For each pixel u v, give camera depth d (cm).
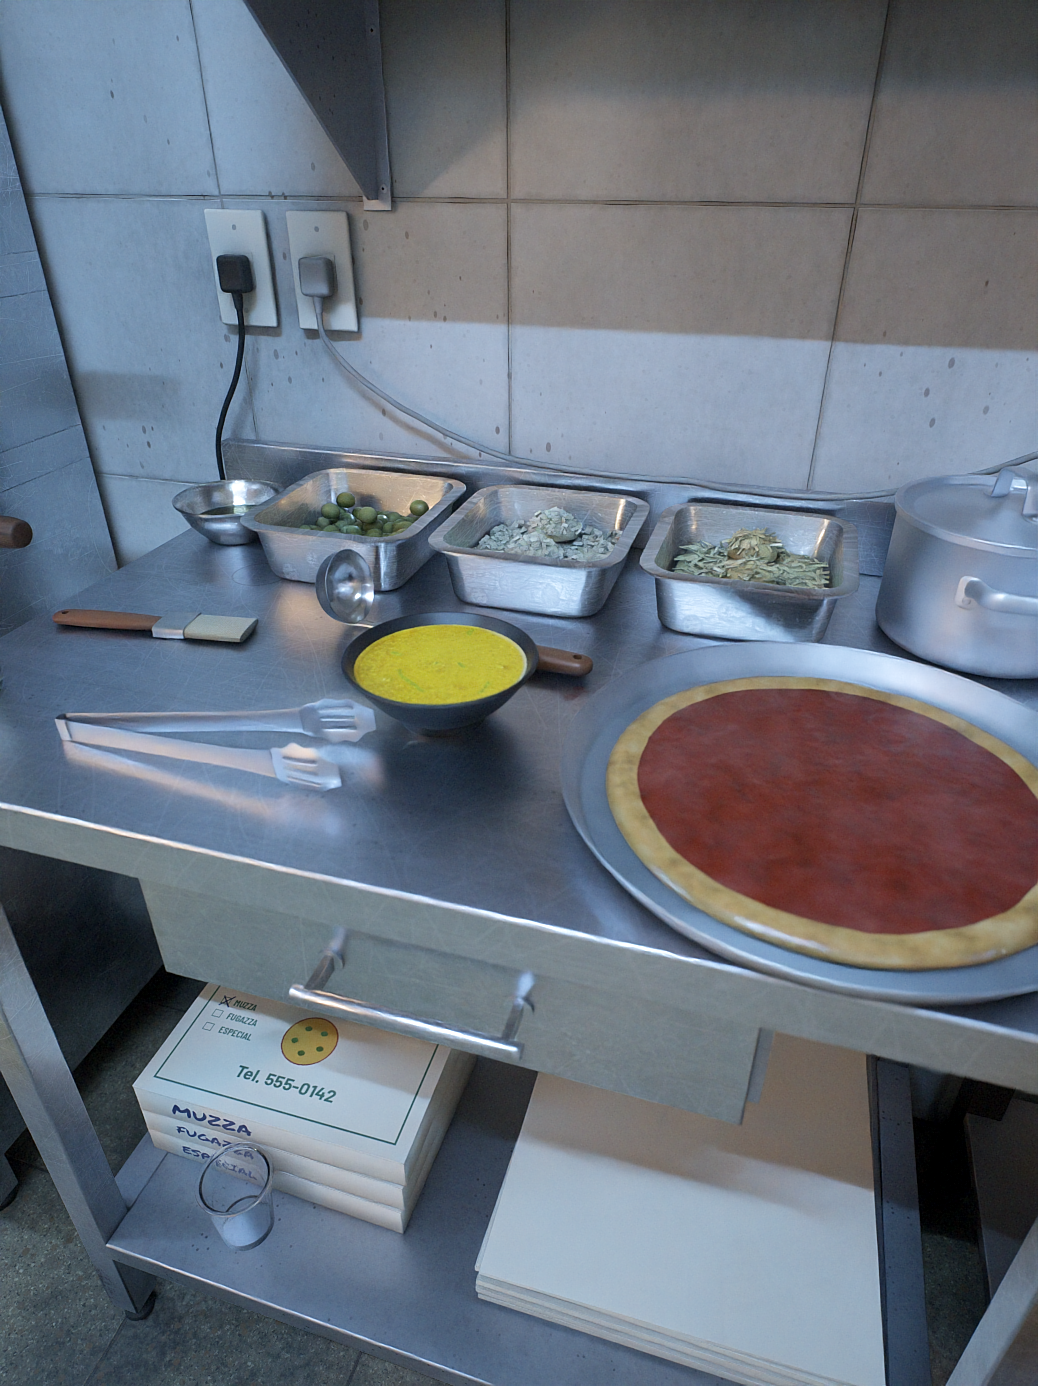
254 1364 108.7
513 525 97.7
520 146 86.3
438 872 55.4
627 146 83.7
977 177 77.2
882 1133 112.9
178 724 67.4
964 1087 118.4
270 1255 100.5
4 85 98.2
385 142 88.8
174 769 64.7
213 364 107.6
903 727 67.1
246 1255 100.5
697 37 78.0
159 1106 104.5
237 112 92.4
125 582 92.7
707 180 83.1
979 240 79.4
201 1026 110.9
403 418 103.8
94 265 105.7
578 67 81.7
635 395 94.8
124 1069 143.7
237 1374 107.9
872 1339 87.4
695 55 78.7
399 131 88.8
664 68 79.8
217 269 97.9
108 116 96.6
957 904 51.3
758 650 76.0
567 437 99.2
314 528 98.1
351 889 54.8
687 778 61.6
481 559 83.7
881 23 74.0
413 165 90.0
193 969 69.3
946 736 66.0
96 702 72.5
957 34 72.9
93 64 94.3
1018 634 72.4
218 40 89.5
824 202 81.3
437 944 55.0
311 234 95.1
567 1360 91.8
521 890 54.0
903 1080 119.4
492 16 81.7
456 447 103.7
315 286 95.4
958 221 79.1
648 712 68.9
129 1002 142.3
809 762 63.2
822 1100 109.4
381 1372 108.0
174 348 108.1
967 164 76.9
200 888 59.3
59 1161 94.3
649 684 72.8
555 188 87.2
